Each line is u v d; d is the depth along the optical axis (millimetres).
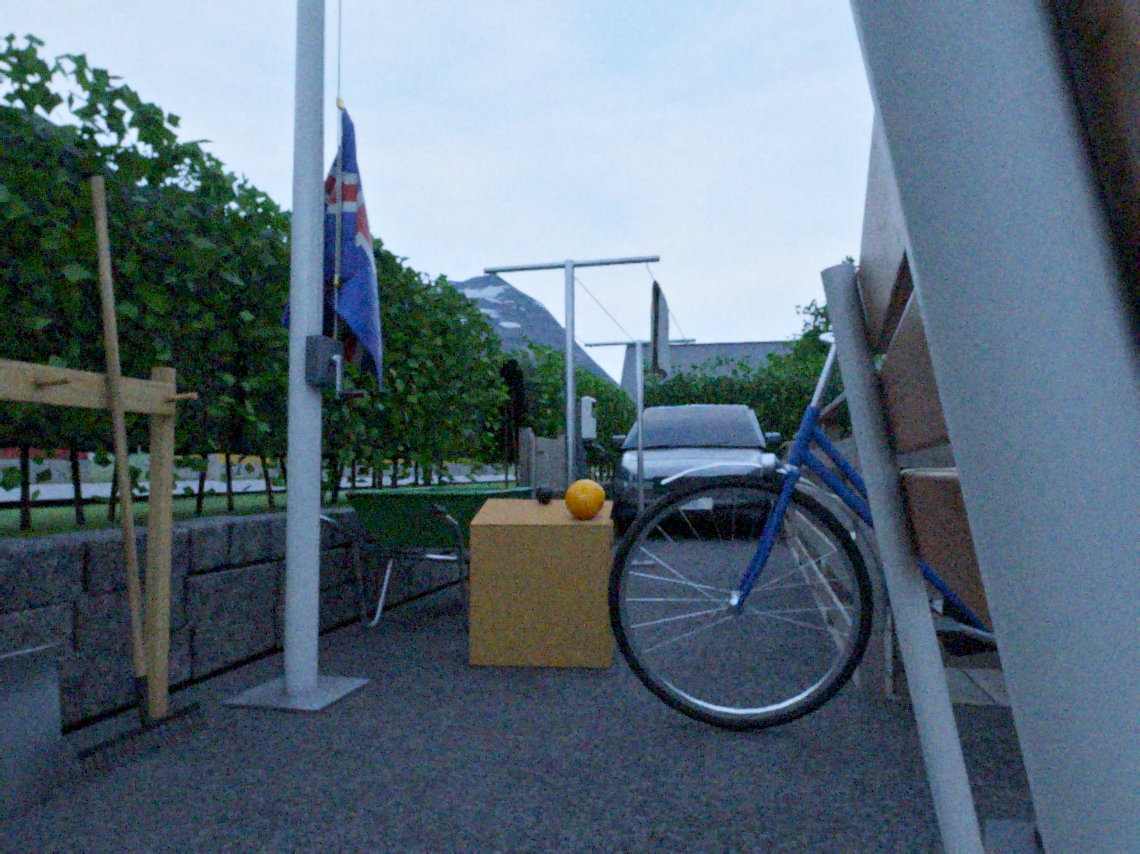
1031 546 82
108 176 2627
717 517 7339
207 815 1511
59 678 1998
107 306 1943
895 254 279
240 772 1726
